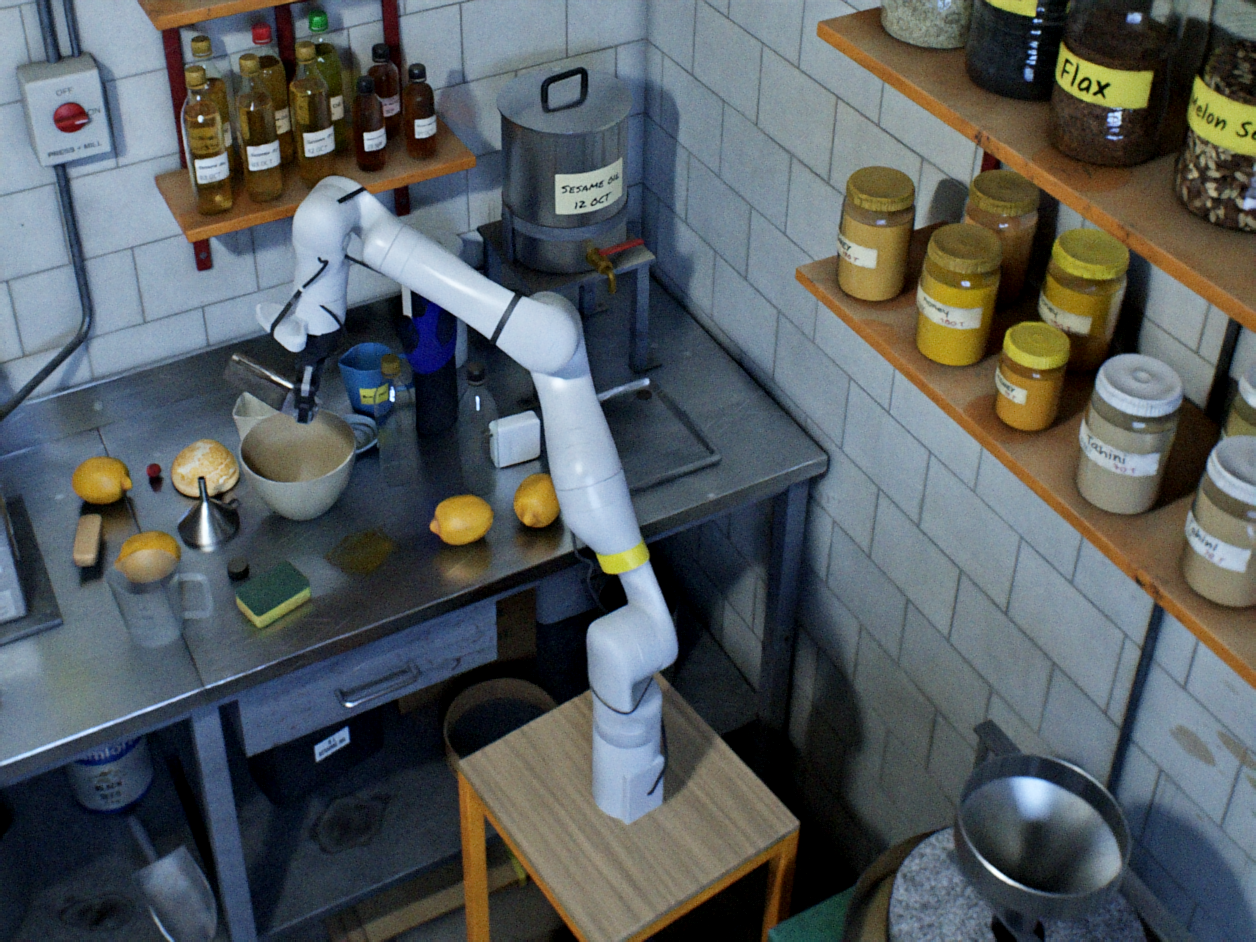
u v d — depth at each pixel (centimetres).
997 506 227.4
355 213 204.9
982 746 205.7
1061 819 190.6
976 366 191.9
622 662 203.4
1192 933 211.4
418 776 294.4
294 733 243.9
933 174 222.0
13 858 261.0
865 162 236.2
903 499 249.2
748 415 273.5
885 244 198.4
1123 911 194.9
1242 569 155.6
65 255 256.9
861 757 282.1
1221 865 202.9
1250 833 196.6
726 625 319.5
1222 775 198.6
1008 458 178.6
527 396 278.7
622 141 260.1
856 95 234.1
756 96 259.5
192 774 295.5
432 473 262.4
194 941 266.9
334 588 241.1
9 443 267.0
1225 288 144.3
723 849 215.7
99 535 247.1
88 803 287.2
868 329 198.4
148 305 268.3
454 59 272.9
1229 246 150.0
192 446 262.1
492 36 274.2
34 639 233.4
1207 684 197.0
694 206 288.2
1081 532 170.2
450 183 284.8
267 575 239.1
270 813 288.1
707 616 326.7
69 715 221.7
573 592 322.1
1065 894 186.0
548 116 255.6
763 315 275.1
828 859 301.3
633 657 203.8
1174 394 163.3
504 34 275.2
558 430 206.1
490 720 303.2
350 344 289.8
